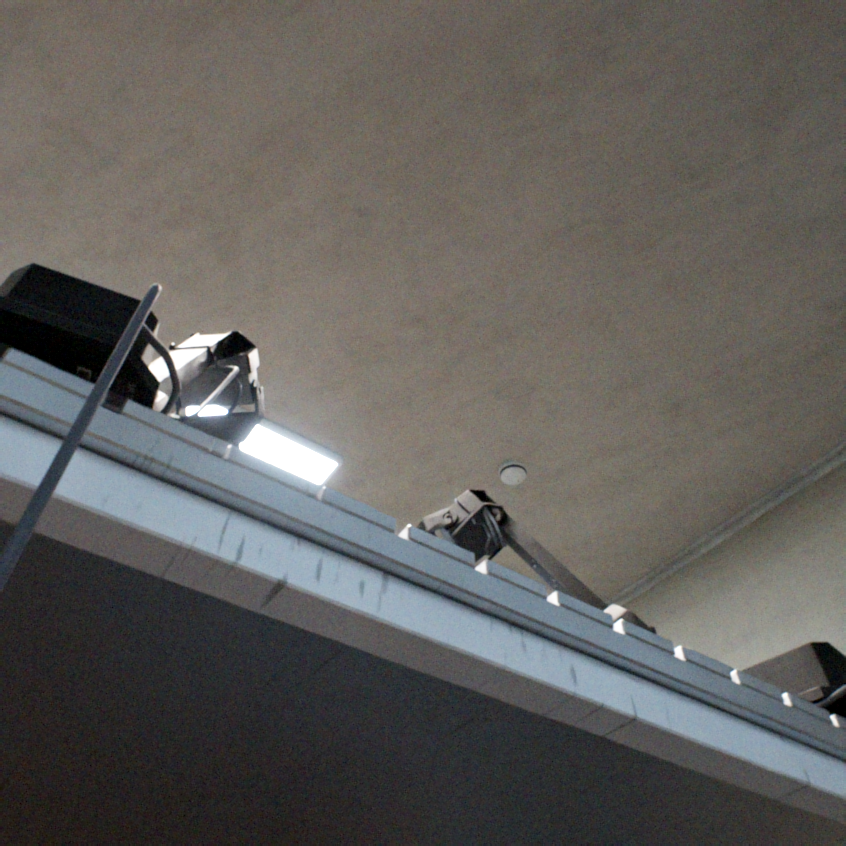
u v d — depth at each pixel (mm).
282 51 1740
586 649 460
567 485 2717
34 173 1952
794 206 1975
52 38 1730
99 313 389
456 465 2657
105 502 336
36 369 350
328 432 2560
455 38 1715
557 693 433
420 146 1885
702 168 1910
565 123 1840
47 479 239
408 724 531
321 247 2083
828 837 661
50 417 338
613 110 1817
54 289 388
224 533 363
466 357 2332
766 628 2521
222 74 1777
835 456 2581
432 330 2265
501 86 1784
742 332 2250
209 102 1822
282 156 1909
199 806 640
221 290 2183
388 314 2229
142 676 492
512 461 2630
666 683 486
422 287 2164
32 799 636
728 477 2673
